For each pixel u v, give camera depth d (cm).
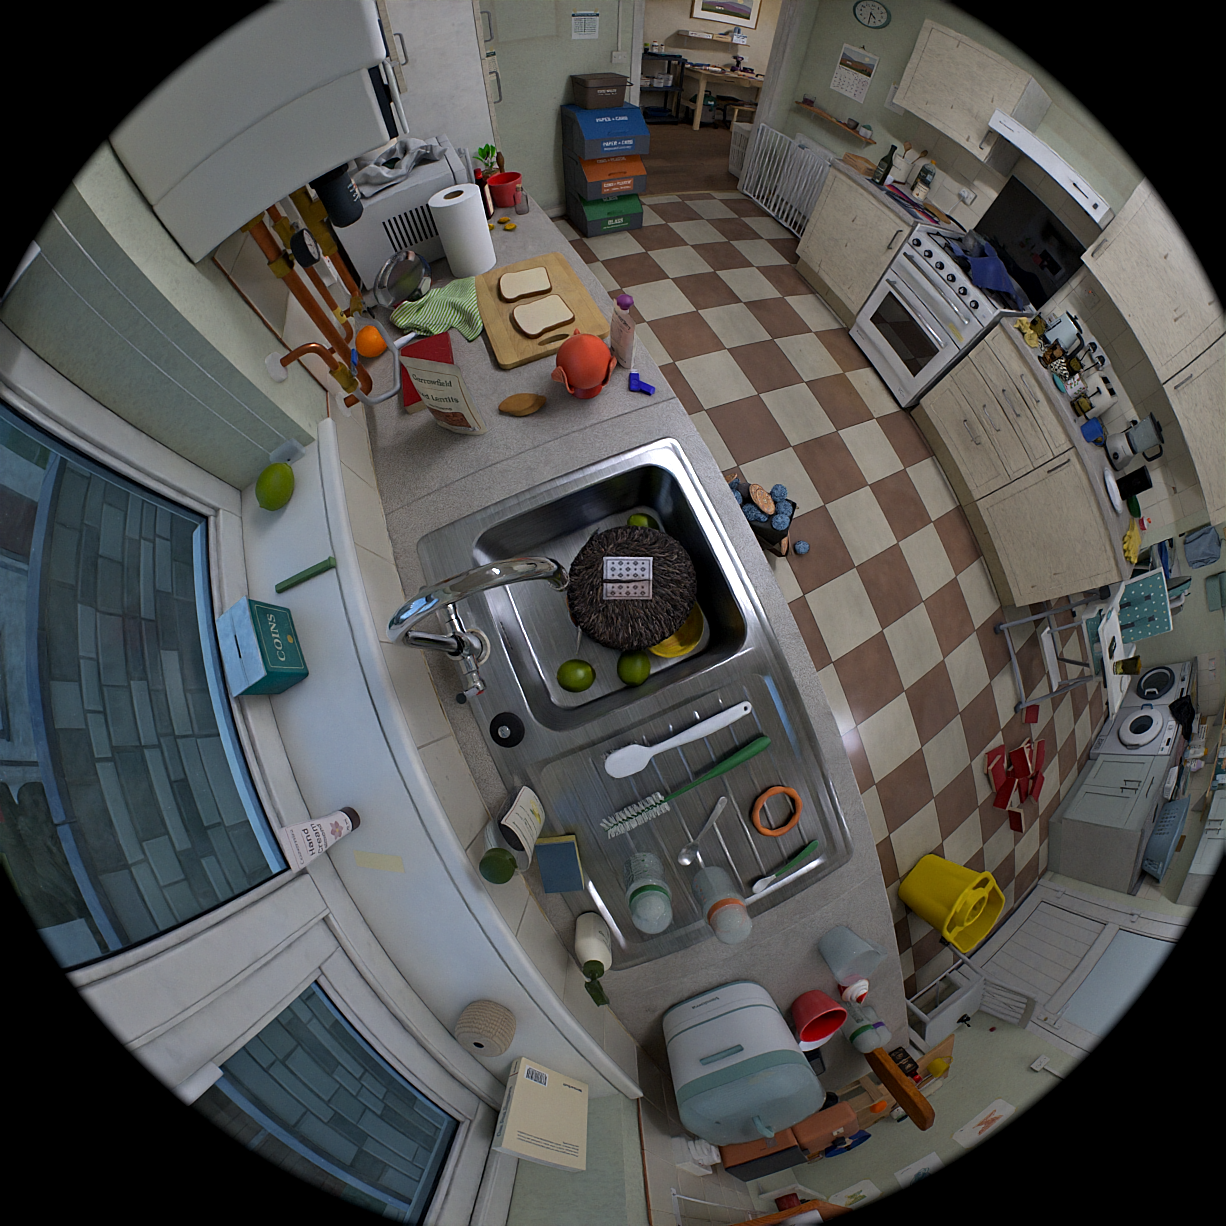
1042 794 135.0
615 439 70.9
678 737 58.4
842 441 172.7
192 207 12.6
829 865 56.2
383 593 57.2
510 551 79.3
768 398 176.0
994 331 99.4
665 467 69.8
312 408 50.4
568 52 84.6
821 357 183.1
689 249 198.9
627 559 66.1
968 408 134.4
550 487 68.6
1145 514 71.7
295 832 29.3
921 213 103.2
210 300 24.0
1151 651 120.2
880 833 137.1
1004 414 115.5
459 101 58.0
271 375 38.4
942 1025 68.6
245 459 43.6
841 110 105.6
